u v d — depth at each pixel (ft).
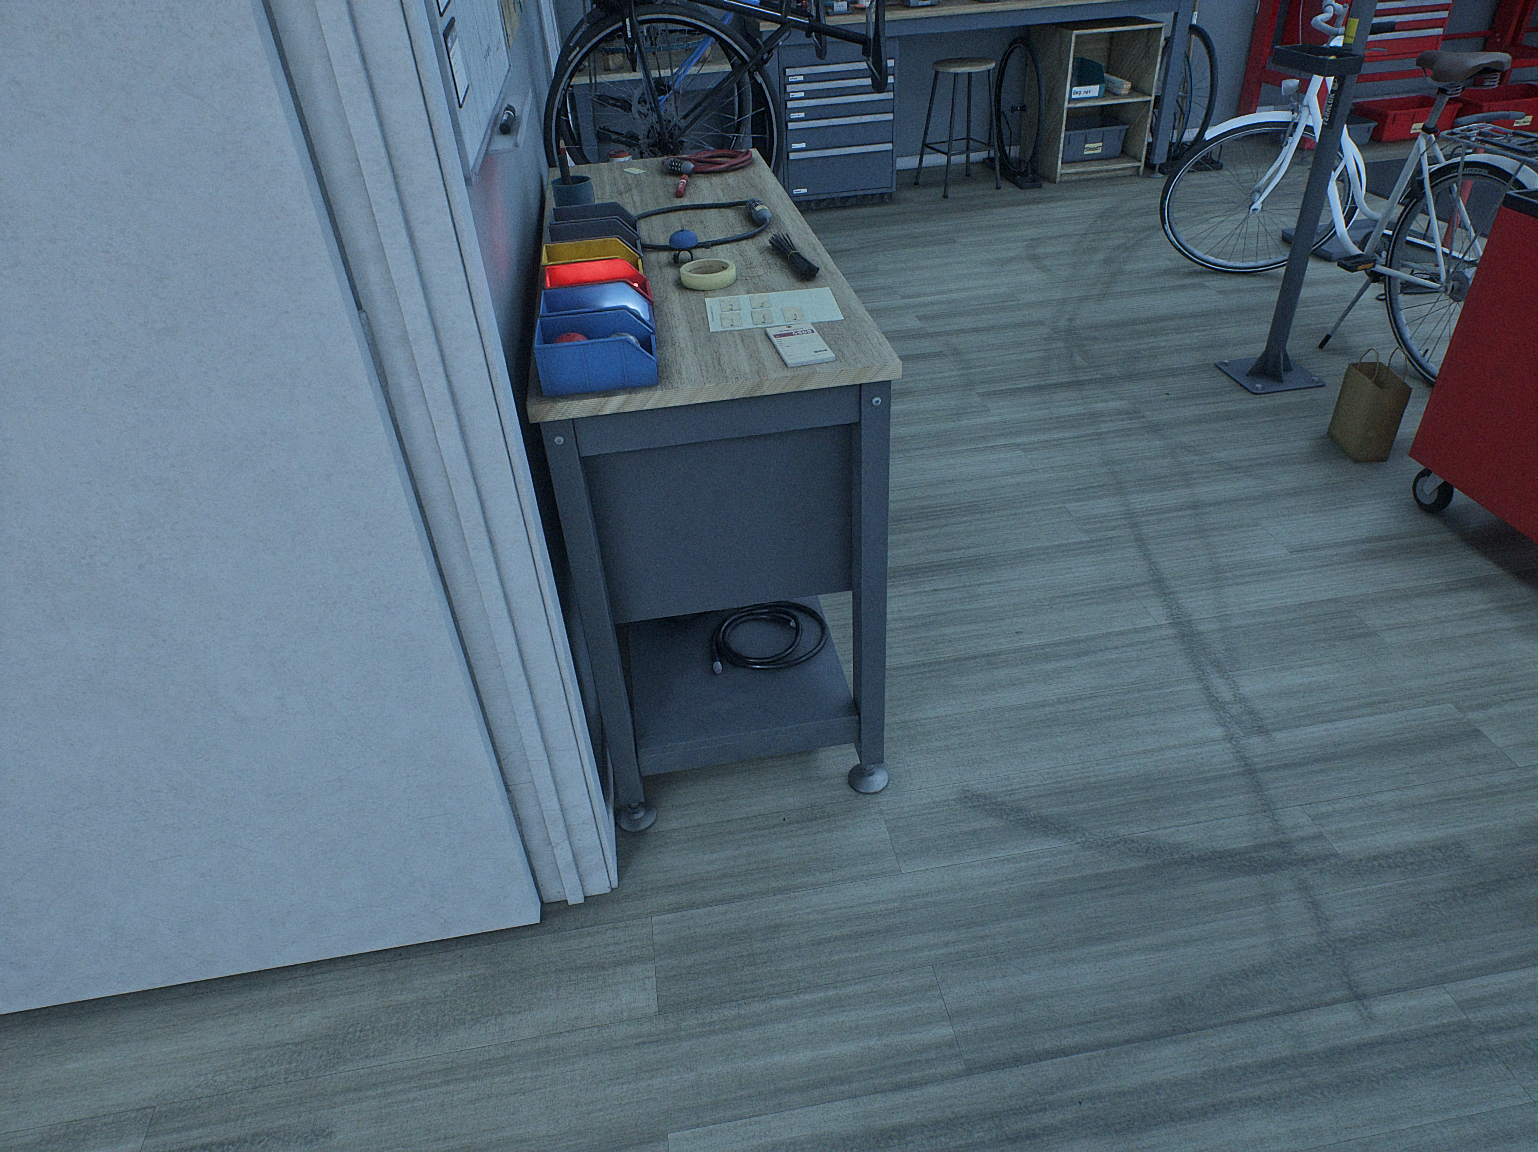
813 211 17.056
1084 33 16.251
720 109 17.961
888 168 16.865
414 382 3.852
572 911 5.700
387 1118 4.793
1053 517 8.797
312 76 3.215
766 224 6.288
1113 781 6.271
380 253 3.560
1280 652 7.176
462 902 5.413
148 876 4.926
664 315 5.228
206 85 3.057
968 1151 4.525
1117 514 8.780
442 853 5.168
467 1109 4.807
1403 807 5.979
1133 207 16.223
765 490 5.194
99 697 4.275
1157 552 8.275
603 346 4.375
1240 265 13.377
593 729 6.083
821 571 5.557
